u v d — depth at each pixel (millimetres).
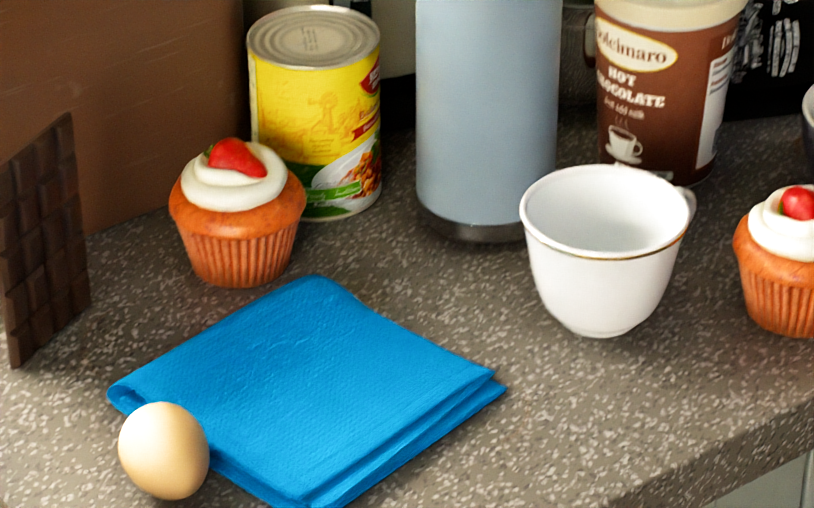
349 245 1215
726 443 1068
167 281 1185
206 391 1081
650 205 1150
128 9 1166
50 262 1119
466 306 1165
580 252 1085
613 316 1115
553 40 1154
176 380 1081
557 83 1179
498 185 1182
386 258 1204
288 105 1196
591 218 1165
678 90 1215
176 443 1006
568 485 1038
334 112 1198
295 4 1294
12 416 1084
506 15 1124
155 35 1186
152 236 1223
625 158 1253
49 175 1097
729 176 1277
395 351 1114
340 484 1025
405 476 1044
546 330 1146
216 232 1148
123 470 1048
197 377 1086
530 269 1195
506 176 1179
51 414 1086
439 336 1142
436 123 1173
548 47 1151
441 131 1173
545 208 1148
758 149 1304
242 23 1236
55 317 1138
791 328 1135
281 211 1155
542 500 1029
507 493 1034
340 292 1150
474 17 1125
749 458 1086
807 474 1208
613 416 1084
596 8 1221
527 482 1040
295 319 1128
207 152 1170
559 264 1099
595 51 1249
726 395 1098
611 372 1115
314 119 1198
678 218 1128
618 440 1068
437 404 1073
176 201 1164
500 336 1142
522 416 1084
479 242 1204
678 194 1131
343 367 1102
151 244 1216
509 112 1157
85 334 1143
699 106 1227
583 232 1168
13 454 1059
